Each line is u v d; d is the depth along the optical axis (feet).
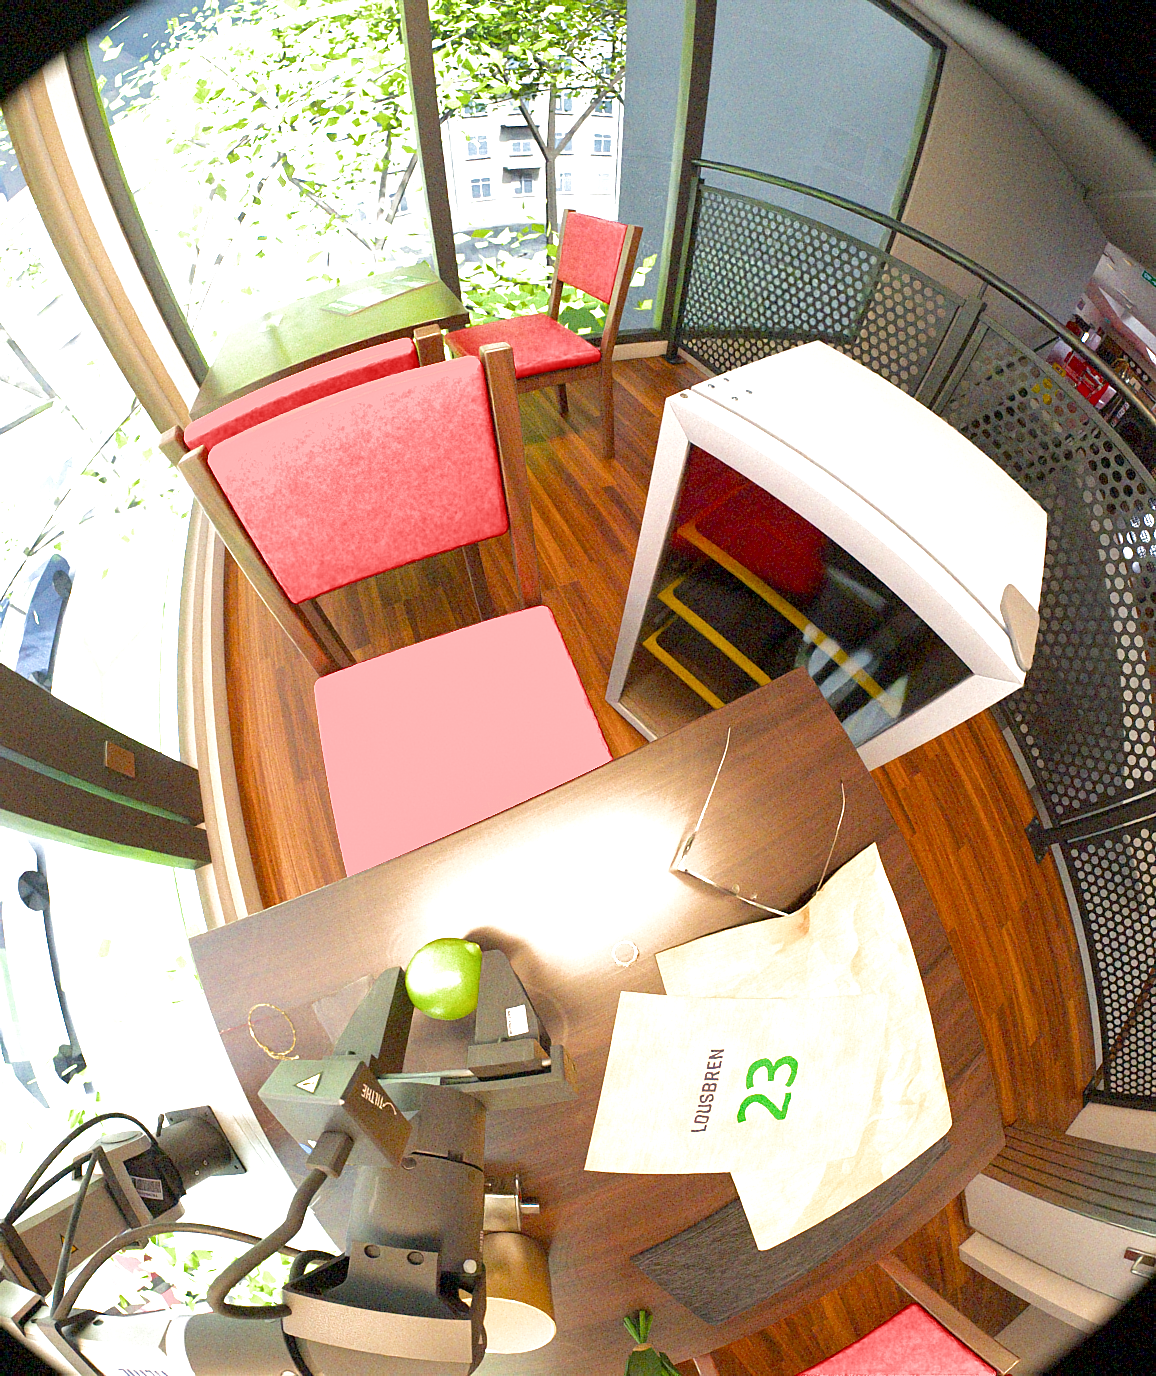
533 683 2.333
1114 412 5.708
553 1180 0.847
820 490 1.233
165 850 2.507
